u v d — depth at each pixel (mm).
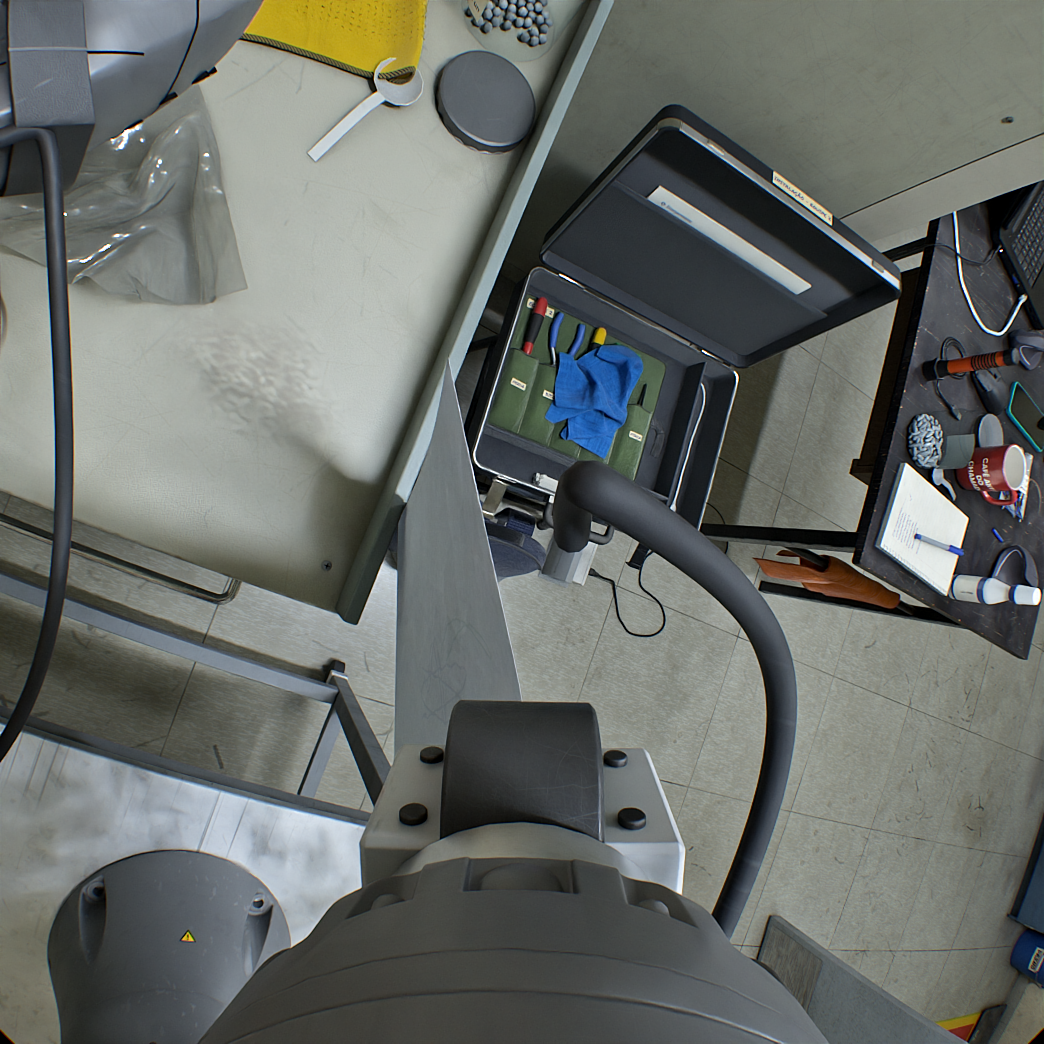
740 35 680
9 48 126
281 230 474
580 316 1088
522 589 1559
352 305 496
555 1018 55
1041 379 1203
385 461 508
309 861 628
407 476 464
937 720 2235
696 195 828
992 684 2387
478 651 285
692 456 1184
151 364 440
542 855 110
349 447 496
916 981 2272
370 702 1413
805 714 1948
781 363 1892
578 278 1006
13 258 400
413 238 515
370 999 59
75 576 1179
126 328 432
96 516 426
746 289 967
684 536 68
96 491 426
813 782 1971
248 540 467
